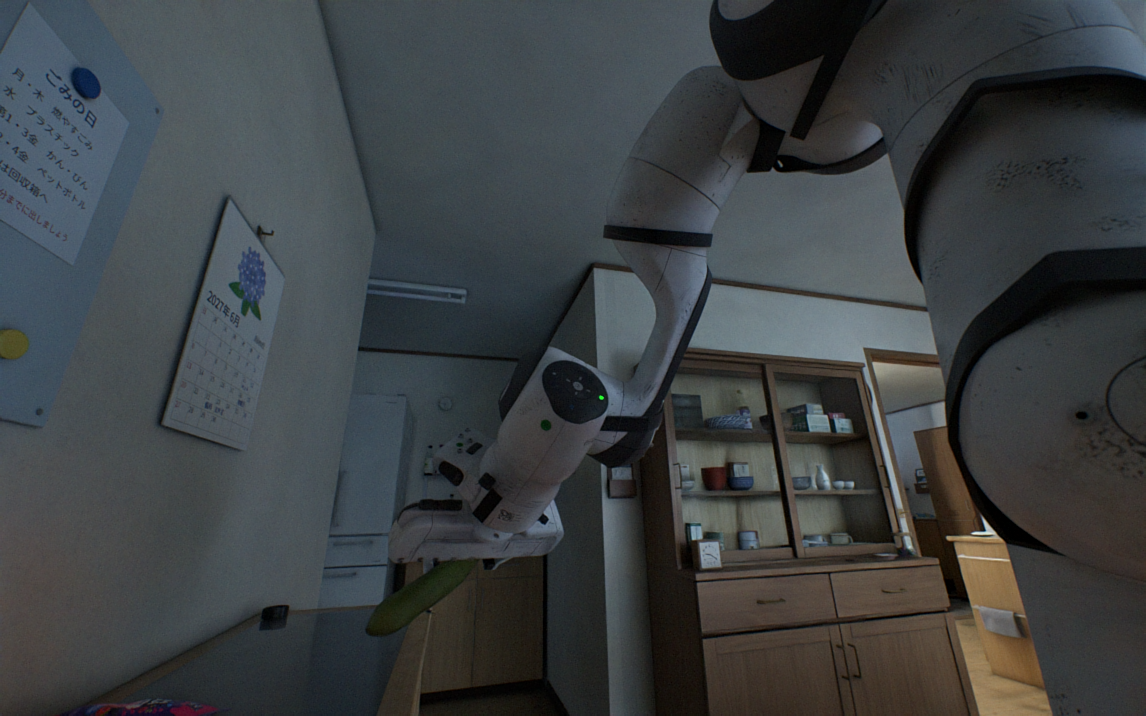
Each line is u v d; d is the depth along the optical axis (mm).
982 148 222
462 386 4013
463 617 3003
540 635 3094
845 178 2003
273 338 1137
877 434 2385
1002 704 2638
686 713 1713
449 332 3598
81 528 583
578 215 2214
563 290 2958
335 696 609
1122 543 130
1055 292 145
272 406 1161
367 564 2729
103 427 607
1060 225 184
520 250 2498
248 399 1000
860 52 289
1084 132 197
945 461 5782
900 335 3167
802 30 282
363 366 3834
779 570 1822
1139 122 191
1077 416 130
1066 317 145
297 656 790
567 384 399
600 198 2098
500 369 4163
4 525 482
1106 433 127
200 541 868
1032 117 210
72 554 572
